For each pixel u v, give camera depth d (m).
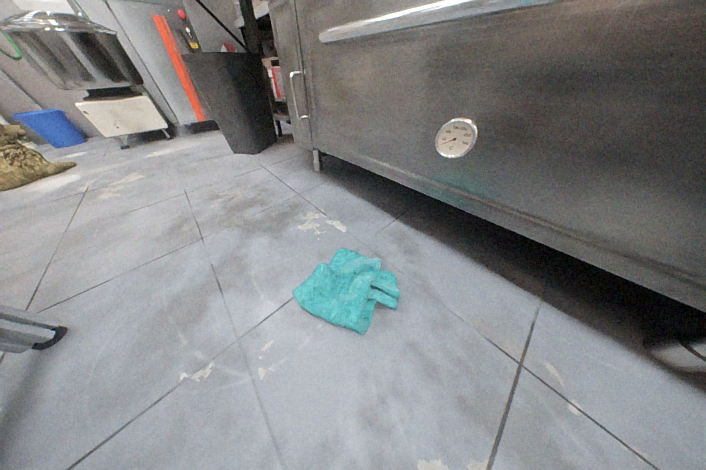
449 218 0.623
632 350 0.330
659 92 0.180
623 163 0.214
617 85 0.194
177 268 0.510
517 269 0.464
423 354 0.338
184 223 0.661
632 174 0.213
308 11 0.446
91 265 0.530
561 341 0.344
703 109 0.169
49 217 0.726
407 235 0.570
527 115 0.253
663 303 0.388
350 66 0.428
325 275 0.425
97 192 0.868
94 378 0.331
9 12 1.222
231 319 0.400
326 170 0.949
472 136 0.309
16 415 0.298
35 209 0.775
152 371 0.335
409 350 0.343
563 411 0.277
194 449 0.263
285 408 0.291
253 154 1.163
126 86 1.199
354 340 0.359
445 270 0.470
